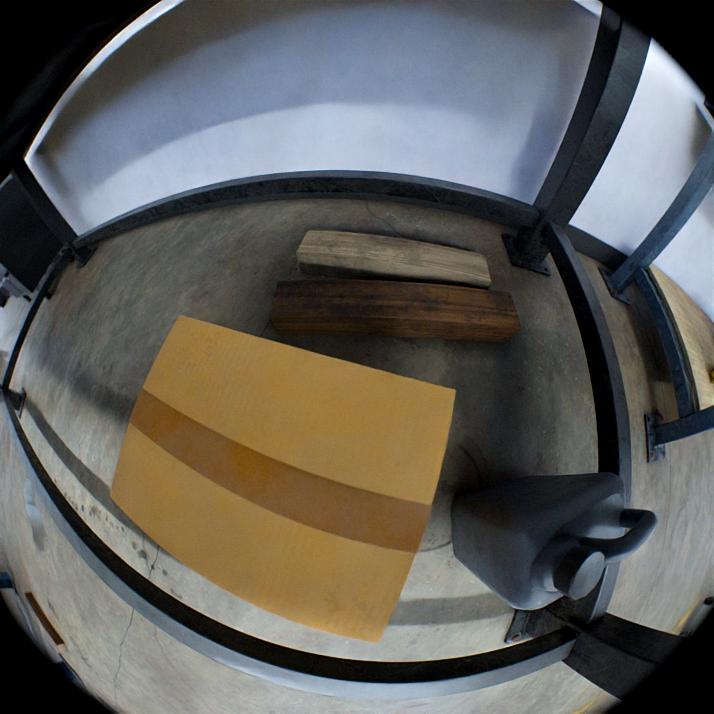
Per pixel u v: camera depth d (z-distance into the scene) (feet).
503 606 0.807
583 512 0.471
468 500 0.981
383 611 0.427
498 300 1.444
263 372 0.730
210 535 0.513
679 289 1.245
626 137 0.618
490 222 2.193
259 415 0.674
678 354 0.913
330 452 0.631
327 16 0.527
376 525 0.545
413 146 1.660
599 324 1.014
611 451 0.757
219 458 0.615
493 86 0.911
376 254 1.609
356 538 0.530
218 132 1.514
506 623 0.733
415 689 0.318
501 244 2.032
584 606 0.415
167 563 0.915
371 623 0.409
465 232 2.084
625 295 1.811
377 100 1.284
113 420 1.327
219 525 0.530
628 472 0.647
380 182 1.608
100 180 1.570
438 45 0.703
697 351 0.849
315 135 1.652
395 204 2.272
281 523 0.545
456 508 1.043
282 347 0.765
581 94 0.478
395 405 0.684
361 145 1.728
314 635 0.791
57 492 0.641
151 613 0.406
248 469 0.606
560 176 1.093
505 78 0.799
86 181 1.458
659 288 1.198
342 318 1.412
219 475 0.594
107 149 1.184
